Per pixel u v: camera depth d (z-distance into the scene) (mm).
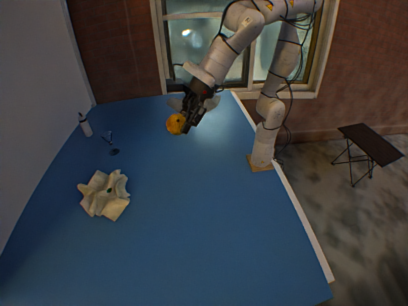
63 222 622
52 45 898
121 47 1288
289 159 1950
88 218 646
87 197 661
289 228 595
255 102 1747
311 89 1760
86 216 653
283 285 446
